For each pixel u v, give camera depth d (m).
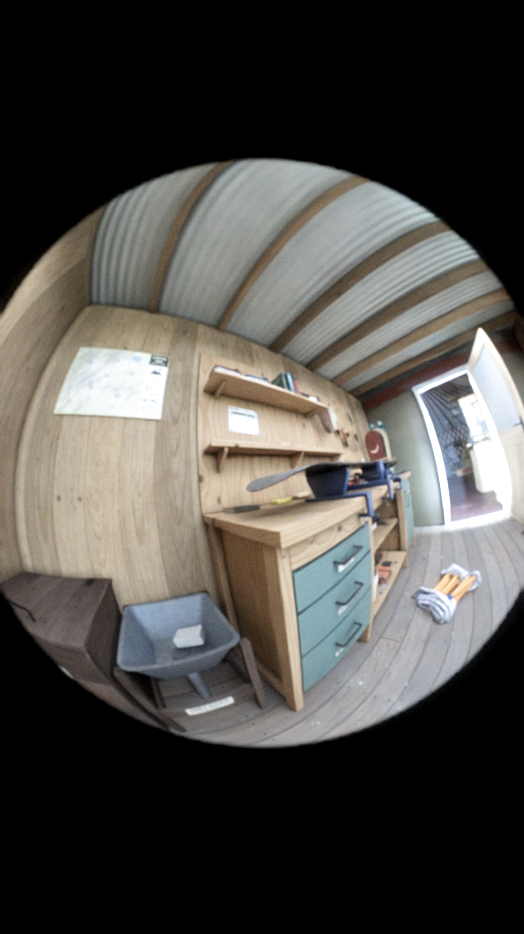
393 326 1.226
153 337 0.835
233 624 0.579
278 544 0.306
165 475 0.727
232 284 0.886
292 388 1.181
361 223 0.337
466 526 1.033
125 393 0.680
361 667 0.310
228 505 0.855
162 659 0.262
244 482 0.947
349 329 1.362
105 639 0.178
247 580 0.516
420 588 0.635
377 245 0.469
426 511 1.663
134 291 0.704
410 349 1.517
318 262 0.720
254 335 1.428
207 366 1.008
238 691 0.209
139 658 0.198
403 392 1.987
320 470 0.695
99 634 0.168
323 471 0.726
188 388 0.910
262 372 1.304
